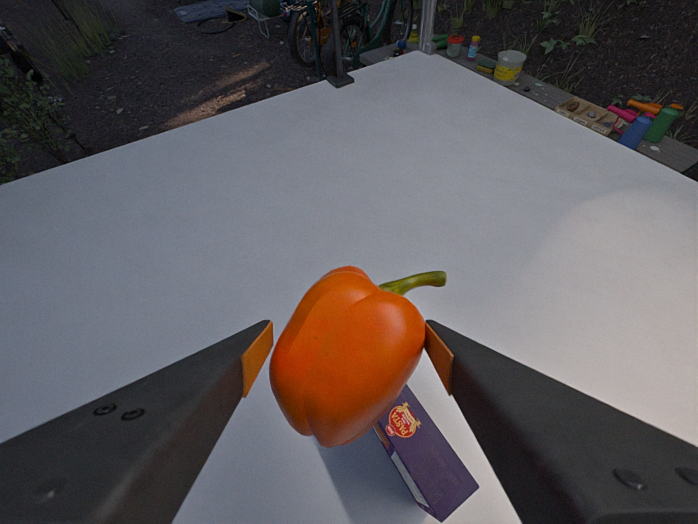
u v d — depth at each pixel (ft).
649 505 0.167
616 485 0.180
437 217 1.794
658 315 1.376
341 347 0.424
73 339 1.446
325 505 1.037
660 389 1.198
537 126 2.289
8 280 1.673
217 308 1.507
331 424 0.420
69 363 1.377
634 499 0.171
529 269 1.552
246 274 1.619
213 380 0.300
